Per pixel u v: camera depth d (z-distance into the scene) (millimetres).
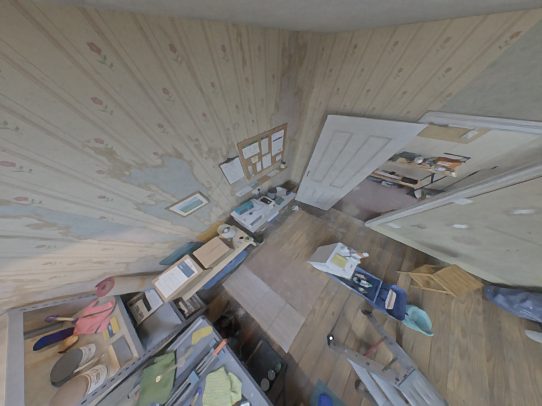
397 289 1578
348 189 1838
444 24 674
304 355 1370
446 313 1554
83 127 458
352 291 1728
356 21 615
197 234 1492
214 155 931
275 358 1361
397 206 2662
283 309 1625
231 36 574
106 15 362
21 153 408
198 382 855
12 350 553
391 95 971
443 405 794
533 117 730
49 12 314
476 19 624
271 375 1288
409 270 1750
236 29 570
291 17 507
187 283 1099
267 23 575
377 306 1483
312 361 1342
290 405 1176
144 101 519
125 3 329
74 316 935
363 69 950
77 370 694
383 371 944
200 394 833
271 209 1885
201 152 844
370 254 2040
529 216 1046
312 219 2516
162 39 453
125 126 528
